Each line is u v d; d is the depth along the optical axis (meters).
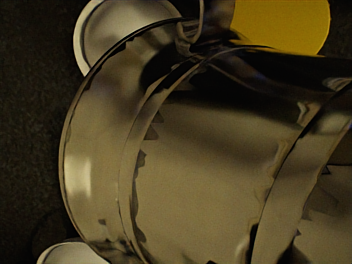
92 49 0.354
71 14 0.396
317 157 0.079
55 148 0.462
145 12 0.338
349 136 0.077
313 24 0.280
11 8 0.398
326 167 0.076
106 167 0.137
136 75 0.142
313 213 0.074
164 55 0.144
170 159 0.111
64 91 0.431
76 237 0.480
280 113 0.093
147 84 0.136
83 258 0.460
